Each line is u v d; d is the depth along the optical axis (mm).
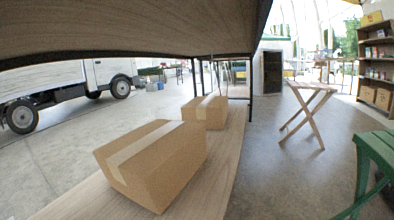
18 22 83
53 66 1531
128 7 184
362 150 121
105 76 2495
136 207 288
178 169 327
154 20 270
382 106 784
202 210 277
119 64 2784
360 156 126
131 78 3170
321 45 3739
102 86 2463
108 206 280
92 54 440
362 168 125
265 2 136
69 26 186
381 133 110
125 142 361
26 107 1198
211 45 692
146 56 723
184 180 359
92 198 299
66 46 297
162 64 5116
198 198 316
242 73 3700
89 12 163
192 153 388
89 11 159
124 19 233
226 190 333
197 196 323
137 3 177
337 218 153
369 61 1081
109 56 512
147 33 367
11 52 152
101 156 293
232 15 264
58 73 1628
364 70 1188
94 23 213
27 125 1219
